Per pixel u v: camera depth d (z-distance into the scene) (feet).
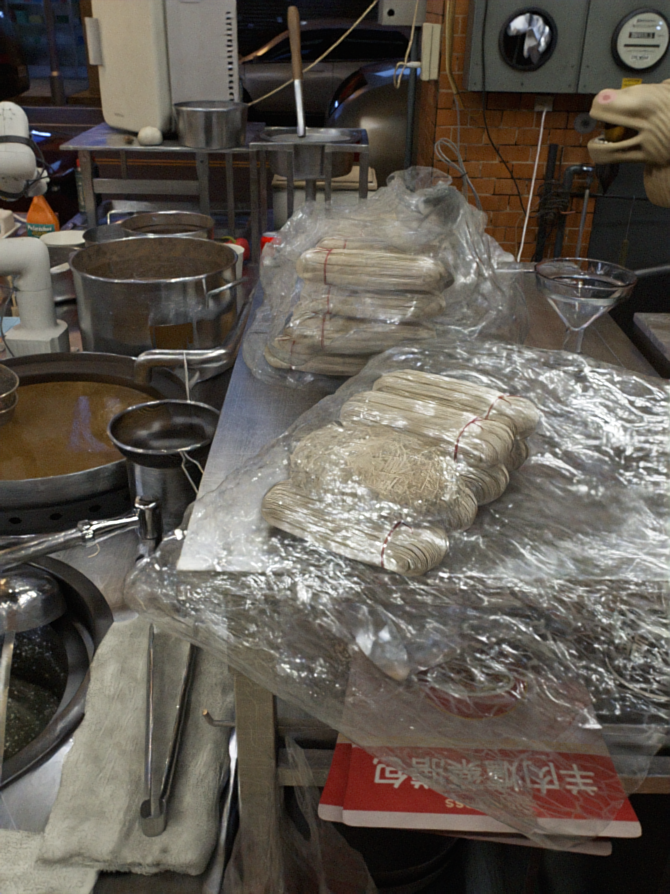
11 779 3.035
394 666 2.707
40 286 6.188
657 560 2.272
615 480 2.646
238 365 3.407
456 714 2.572
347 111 18.285
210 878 2.733
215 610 3.917
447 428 2.423
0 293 7.917
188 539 2.320
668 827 3.299
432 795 2.316
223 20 9.160
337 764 2.465
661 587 2.207
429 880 3.212
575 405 3.128
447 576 2.199
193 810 2.847
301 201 10.014
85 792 2.919
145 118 9.205
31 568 4.187
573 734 2.508
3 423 5.248
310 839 3.351
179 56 8.944
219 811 2.957
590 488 2.600
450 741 2.480
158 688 3.384
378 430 2.385
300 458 2.316
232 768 3.122
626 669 2.718
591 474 2.676
